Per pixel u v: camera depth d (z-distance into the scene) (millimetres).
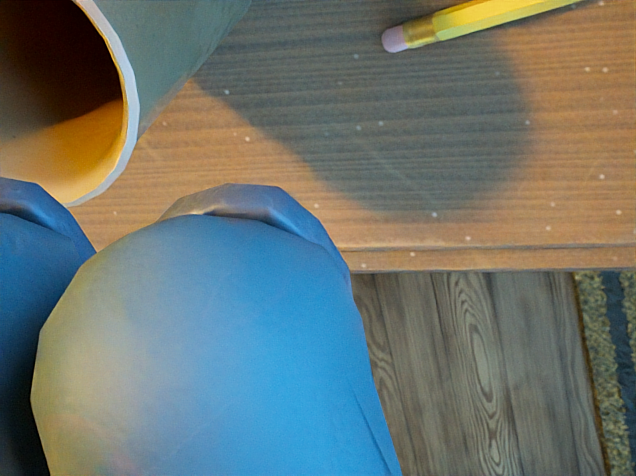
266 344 59
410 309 1603
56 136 356
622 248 404
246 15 397
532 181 396
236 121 417
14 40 372
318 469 60
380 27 386
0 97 359
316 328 61
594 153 385
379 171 410
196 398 58
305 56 398
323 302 62
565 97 379
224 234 63
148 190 441
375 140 405
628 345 1524
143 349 59
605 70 372
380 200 416
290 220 68
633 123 377
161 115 424
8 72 366
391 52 389
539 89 380
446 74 387
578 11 365
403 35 377
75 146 351
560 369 1582
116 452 59
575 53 372
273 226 67
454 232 413
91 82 379
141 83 317
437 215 412
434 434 1691
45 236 78
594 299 1507
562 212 398
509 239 409
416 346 1628
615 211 393
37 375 63
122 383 59
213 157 426
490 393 1631
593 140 384
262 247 63
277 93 407
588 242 401
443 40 382
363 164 411
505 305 1559
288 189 424
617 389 1562
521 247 410
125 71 308
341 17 388
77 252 81
